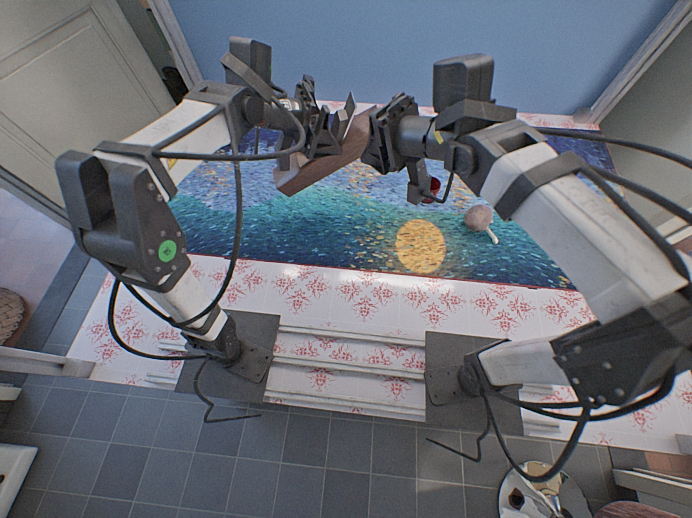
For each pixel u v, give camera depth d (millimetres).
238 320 679
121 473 1253
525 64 873
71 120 1348
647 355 212
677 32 735
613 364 240
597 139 355
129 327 703
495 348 466
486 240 791
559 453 1260
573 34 794
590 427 598
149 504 1205
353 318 704
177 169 340
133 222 285
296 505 1196
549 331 684
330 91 1018
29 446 1301
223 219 834
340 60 922
